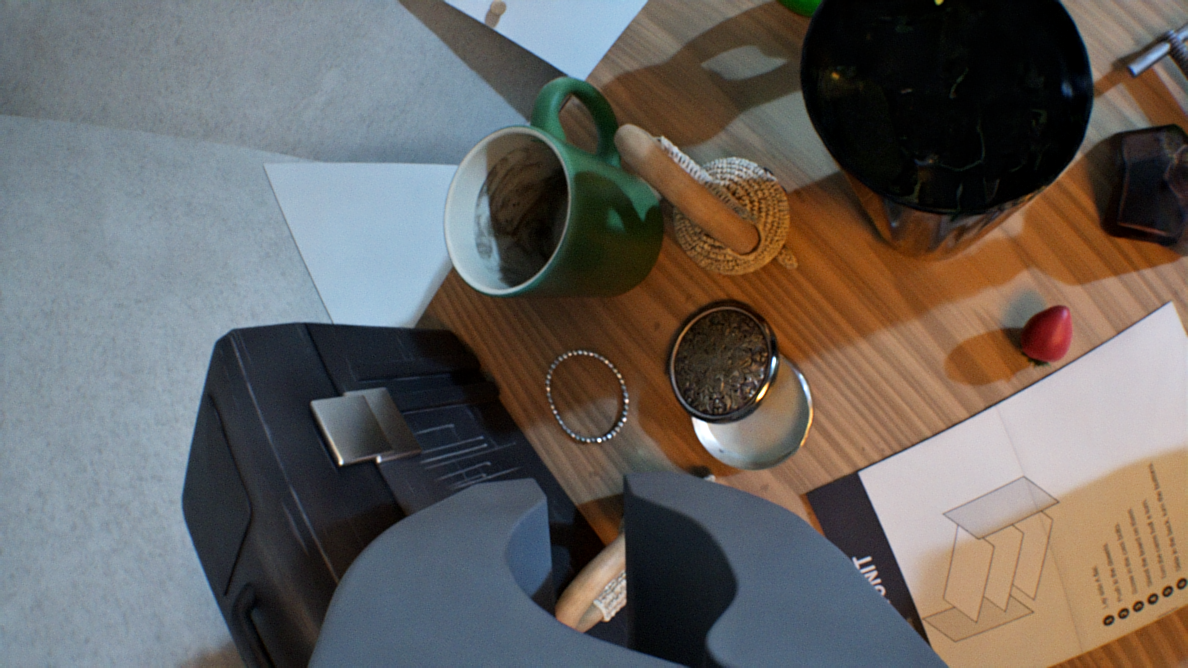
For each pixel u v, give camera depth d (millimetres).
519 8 876
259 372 244
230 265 616
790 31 254
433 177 1056
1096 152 177
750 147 271
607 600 242
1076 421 188
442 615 57
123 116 601
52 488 296
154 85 607
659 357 306
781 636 51
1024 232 201
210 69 658
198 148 719
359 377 286
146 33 540
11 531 248
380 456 254
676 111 293
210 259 596
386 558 70
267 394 239
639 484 112
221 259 611
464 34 934
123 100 584
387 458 256
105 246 481
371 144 1003
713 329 275
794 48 254
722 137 279
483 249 279
